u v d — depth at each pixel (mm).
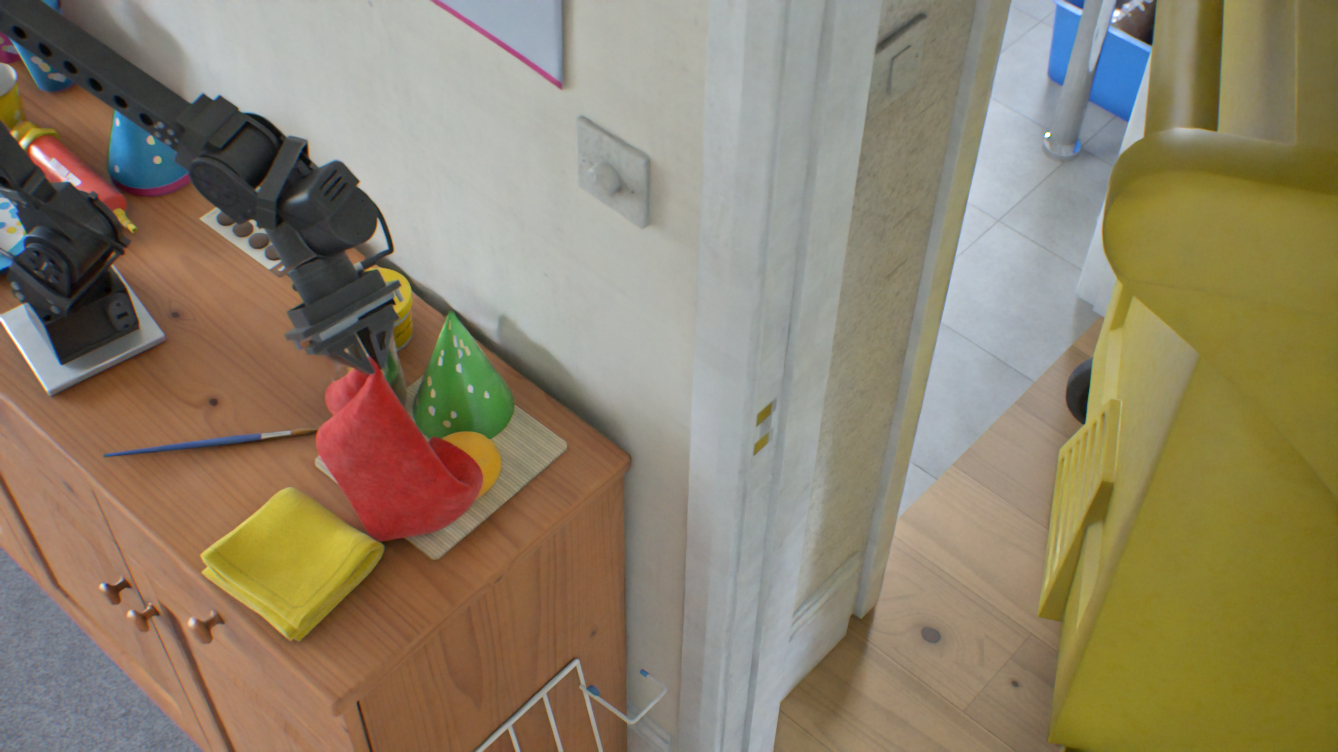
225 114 1428
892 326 1989
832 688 2497
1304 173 1384
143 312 1804
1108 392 2423
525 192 1593
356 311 1484
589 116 1434
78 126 2016
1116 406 2318
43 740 2372
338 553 1588
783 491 1689
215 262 1875
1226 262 1435
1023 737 2458
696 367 1531
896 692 2498
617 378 1691
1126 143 2763
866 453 2186
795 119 1269
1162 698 2070
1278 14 1623
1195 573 1851
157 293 1840
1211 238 1418
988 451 2815
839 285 1530
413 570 1616
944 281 1996
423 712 1702
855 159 1400
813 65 1243
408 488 1581
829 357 1613
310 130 1848
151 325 1792
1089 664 2048
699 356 1515
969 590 2626
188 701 2152
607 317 1628
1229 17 1982
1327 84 1464
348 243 1423
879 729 2455
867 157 1650
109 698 2422
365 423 1536
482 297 1797
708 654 1910
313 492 1671
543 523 1661
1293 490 1701
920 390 2163
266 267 1873
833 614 2434
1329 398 1557
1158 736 2144
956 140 1786
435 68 1570
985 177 3272
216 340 1798
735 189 1320
